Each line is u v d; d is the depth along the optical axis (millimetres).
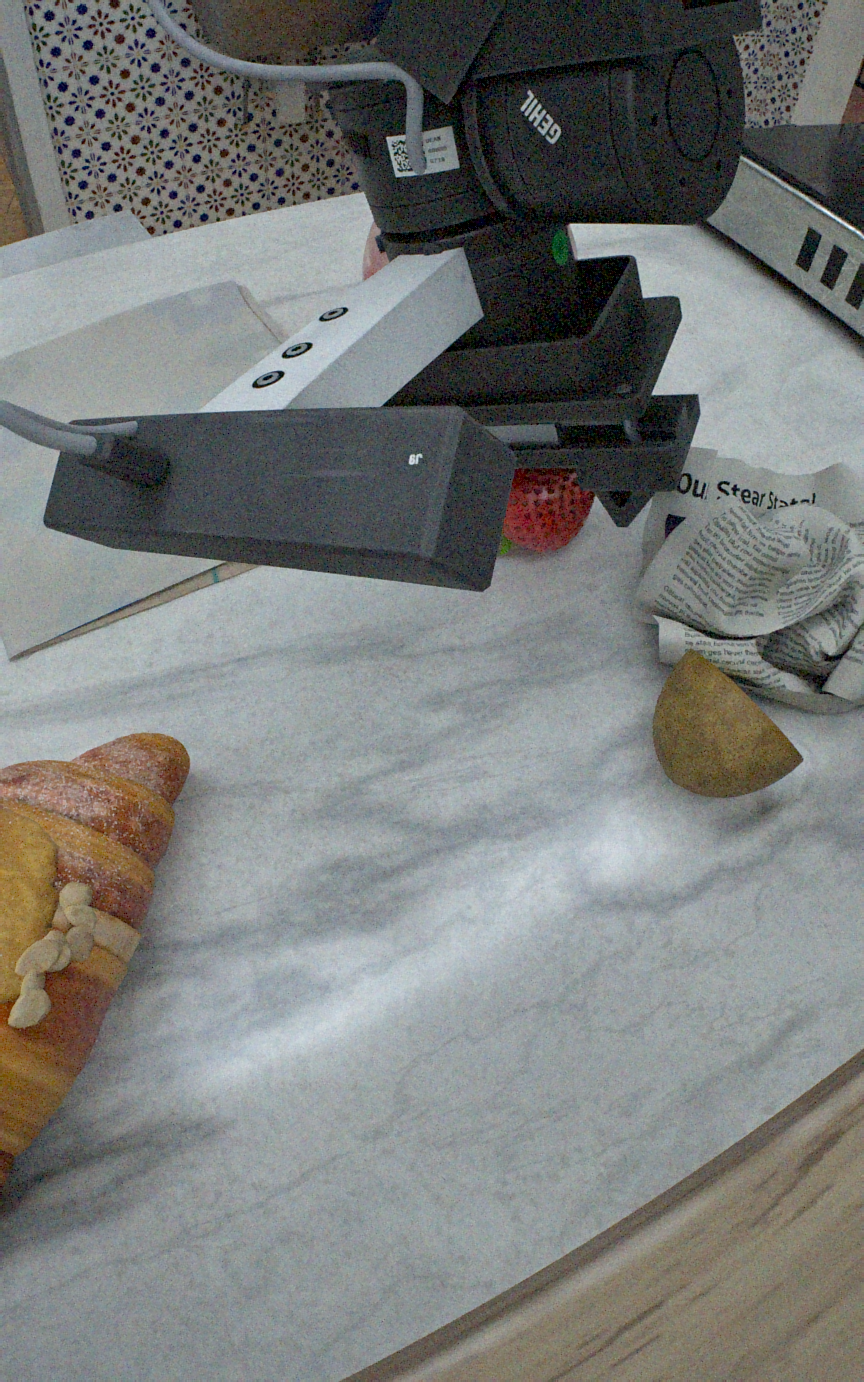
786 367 425
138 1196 205
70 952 188
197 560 323
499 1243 204
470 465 156
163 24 213
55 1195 203
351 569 179
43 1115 191
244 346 398
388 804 273
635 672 308
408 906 255
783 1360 85
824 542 294
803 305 465
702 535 286
